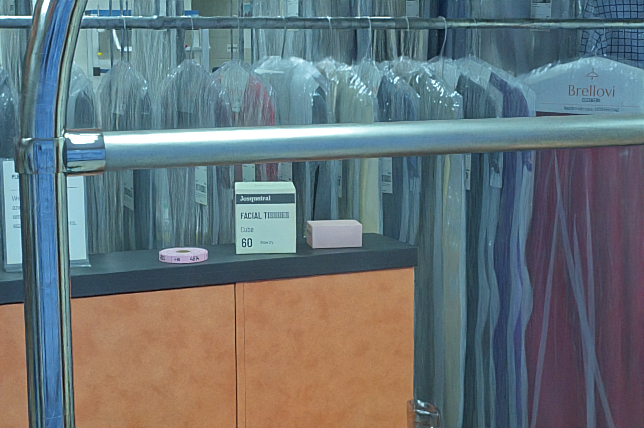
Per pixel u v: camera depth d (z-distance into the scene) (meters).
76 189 2.144
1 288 2.024
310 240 2.341
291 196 2.260
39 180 0.926
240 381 2.234
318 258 2.261
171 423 2.188
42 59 0.916
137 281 2.121
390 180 2.711
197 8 11.911
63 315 0.949
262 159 1.007
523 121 1.110
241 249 2.266
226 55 11.196
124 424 2.151
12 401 2.063
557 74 3.143
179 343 2.174
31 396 0.955
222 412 2.227
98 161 0.942
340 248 2.326
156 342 2.156
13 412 2.066
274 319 2.246
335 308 2.296
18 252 2.124
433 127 1.069
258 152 1.000
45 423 0.954
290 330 2.263
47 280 0.938
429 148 1.068
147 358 2.153
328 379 2.309
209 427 2.220
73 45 0.929
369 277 2.317
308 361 2.287
